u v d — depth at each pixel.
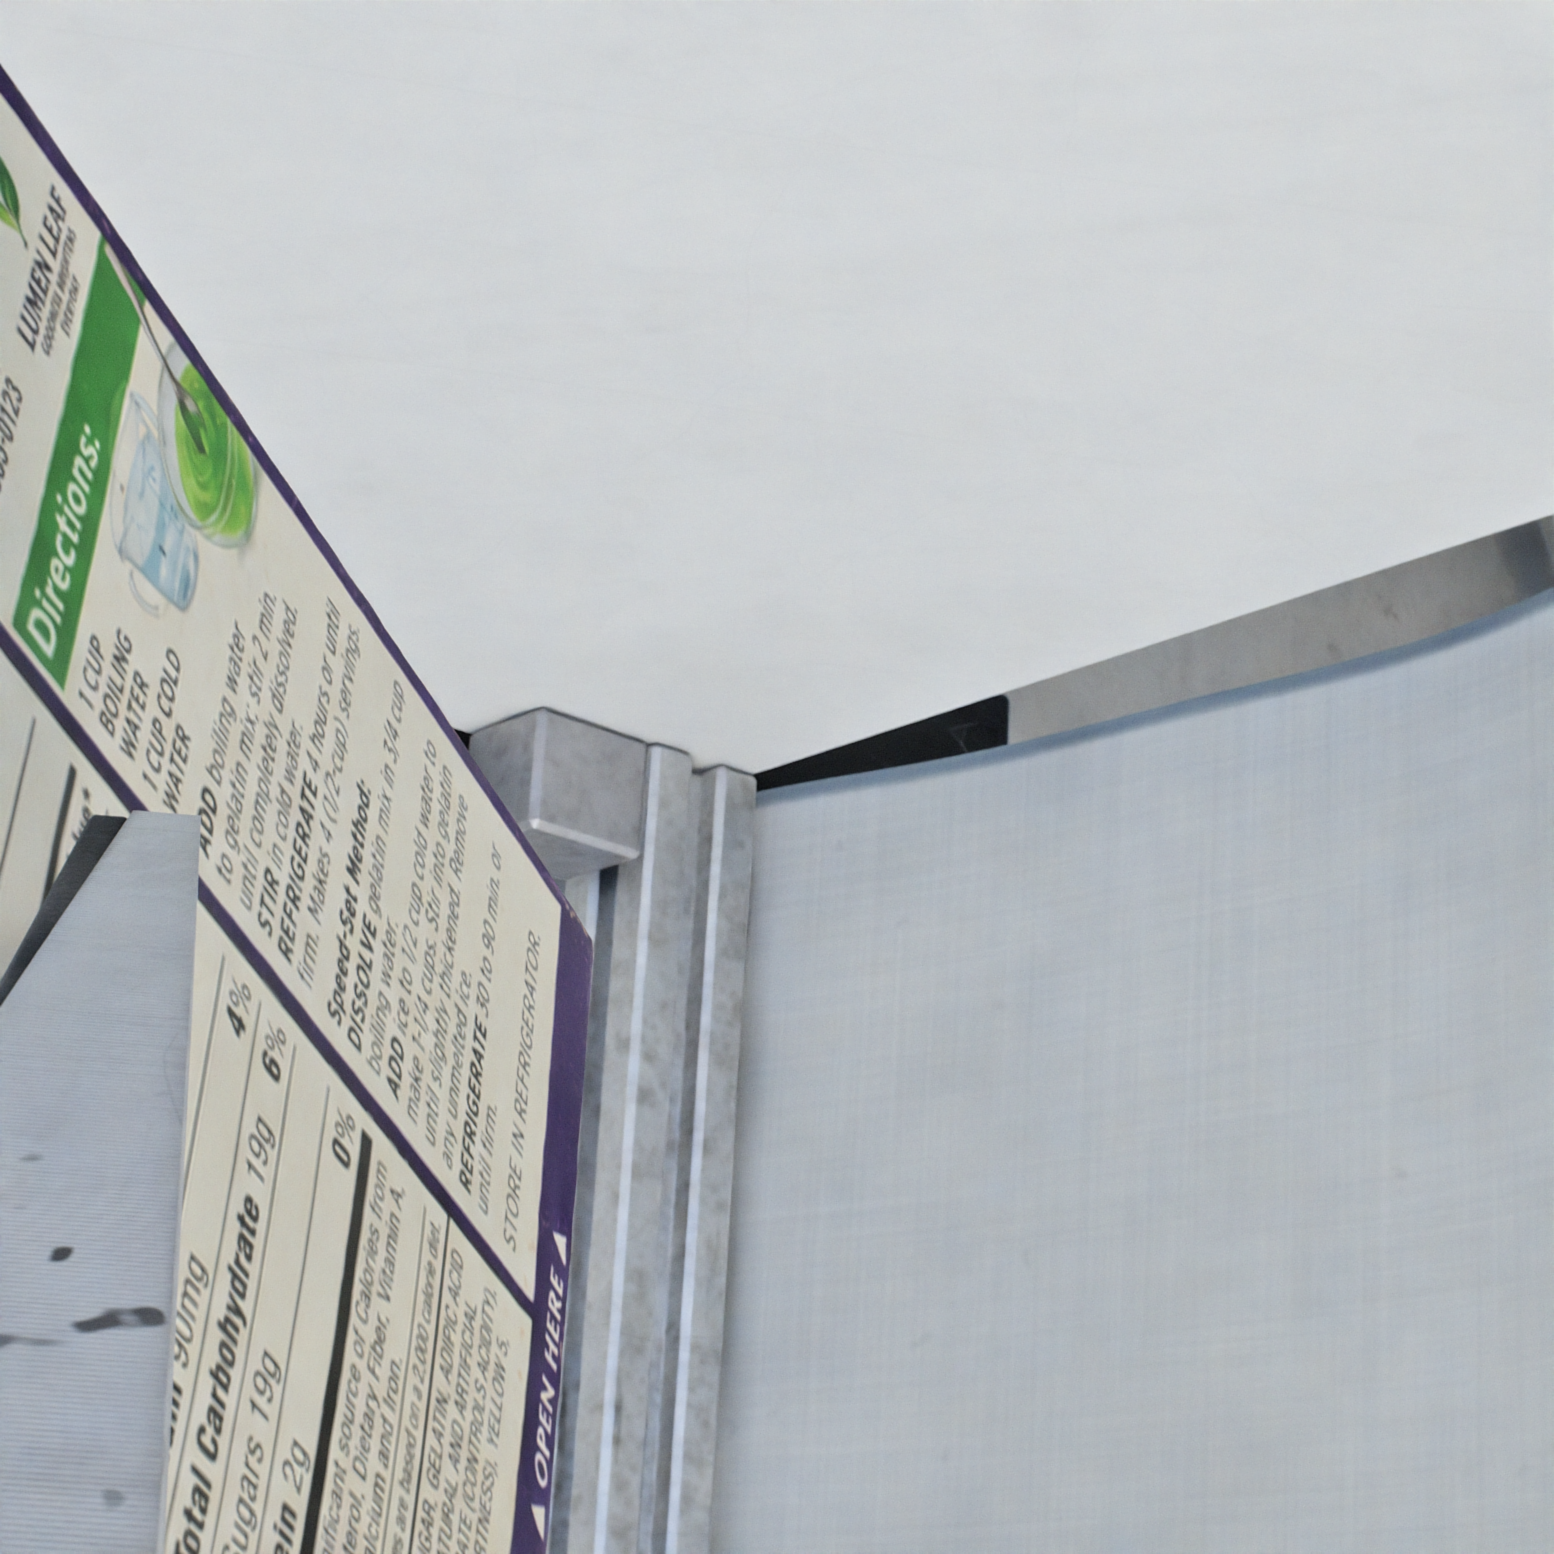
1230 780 0.701
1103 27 0.474
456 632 0.702
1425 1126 0.644
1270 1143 0.668
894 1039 0.742
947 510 0.631
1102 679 1.741
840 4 0.472
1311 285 0.541
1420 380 0.570
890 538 0.644
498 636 0.703
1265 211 0.520
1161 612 0.671
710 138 0.508
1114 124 0.498
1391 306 0.546
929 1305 0.715
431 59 0.492
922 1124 0.730
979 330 0.562
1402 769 0.671
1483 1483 0.612
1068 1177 0.700
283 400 0.602
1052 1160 0.705
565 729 0.741
